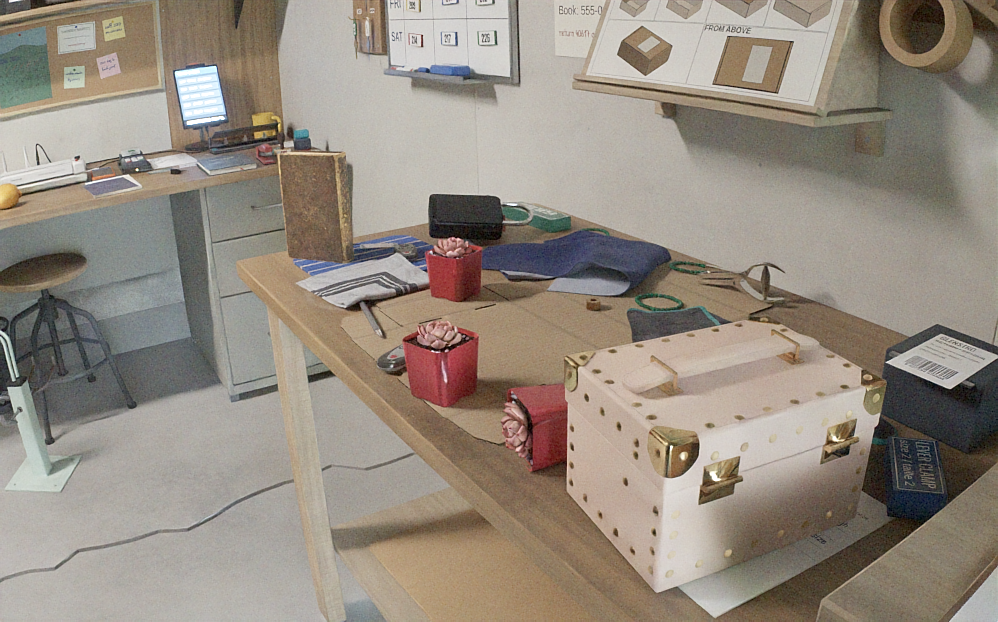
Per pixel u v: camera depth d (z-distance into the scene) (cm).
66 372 245.3
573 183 155.6
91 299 282.6
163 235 286.4
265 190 240.5
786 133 109.6
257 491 207.7
